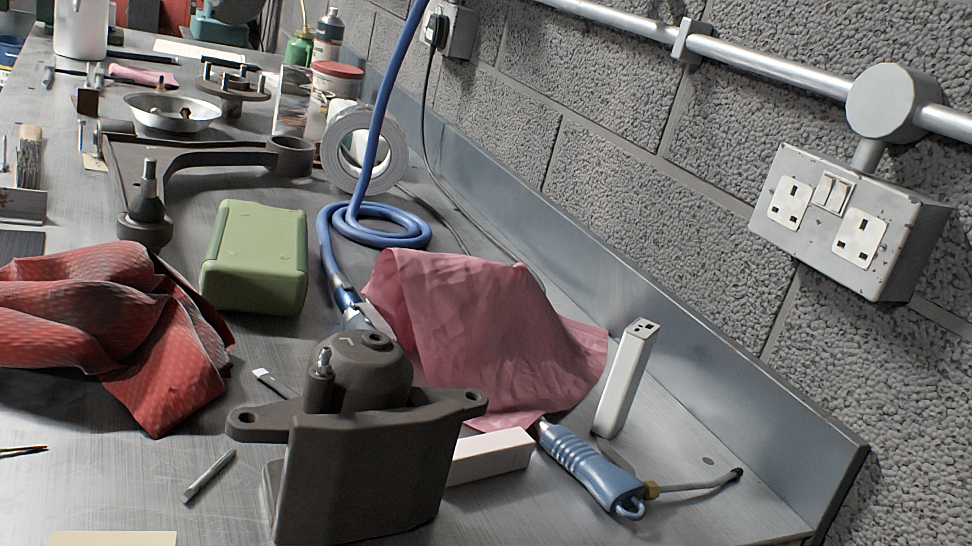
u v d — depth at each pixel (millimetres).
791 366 693
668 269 848
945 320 573
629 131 922
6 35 3712
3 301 561
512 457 602
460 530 534
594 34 996
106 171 988
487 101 1258
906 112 563
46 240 775
